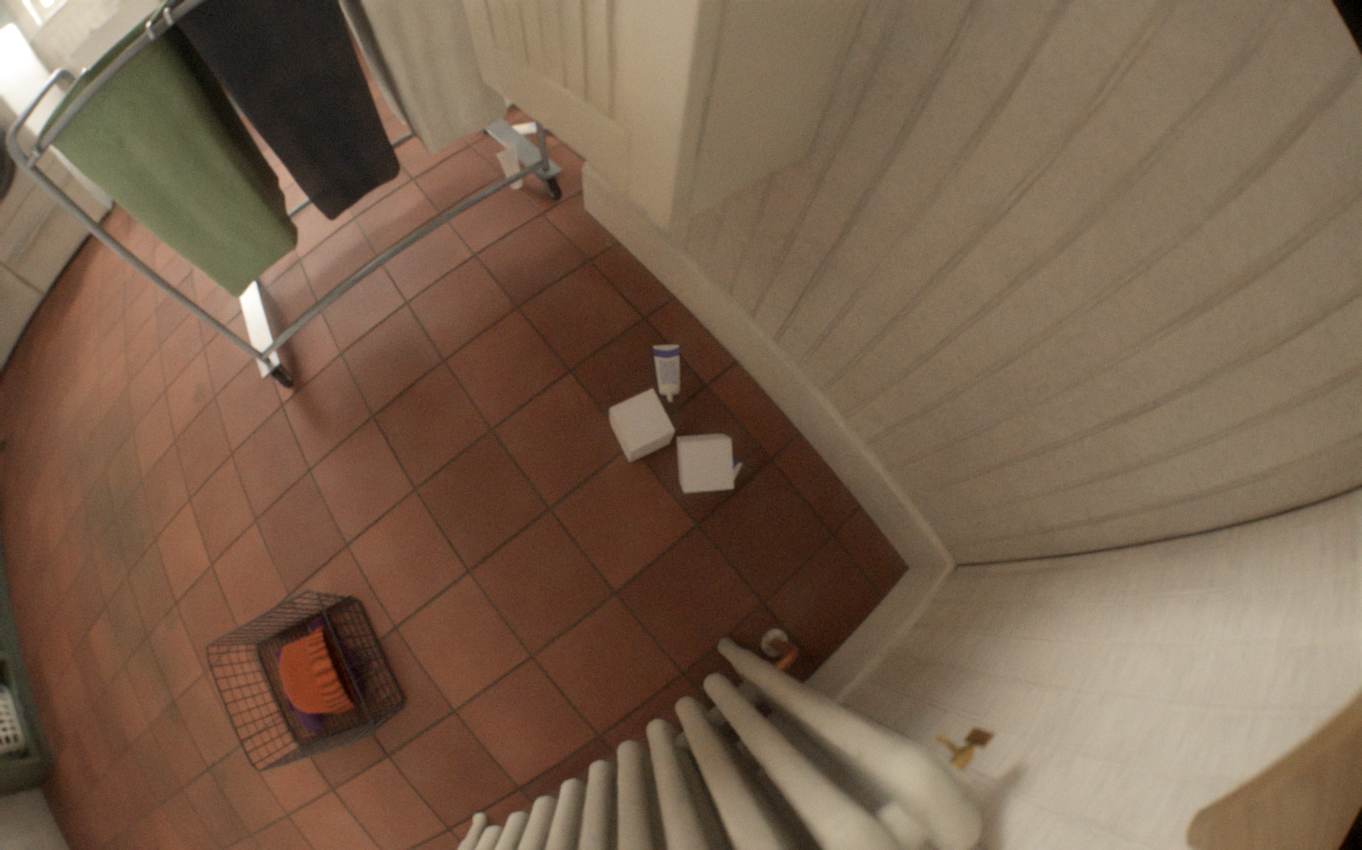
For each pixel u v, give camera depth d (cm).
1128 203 19.3
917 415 61.2
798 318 72.6
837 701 64.5
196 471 87.1
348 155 66.7
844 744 30.4
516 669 78.6
